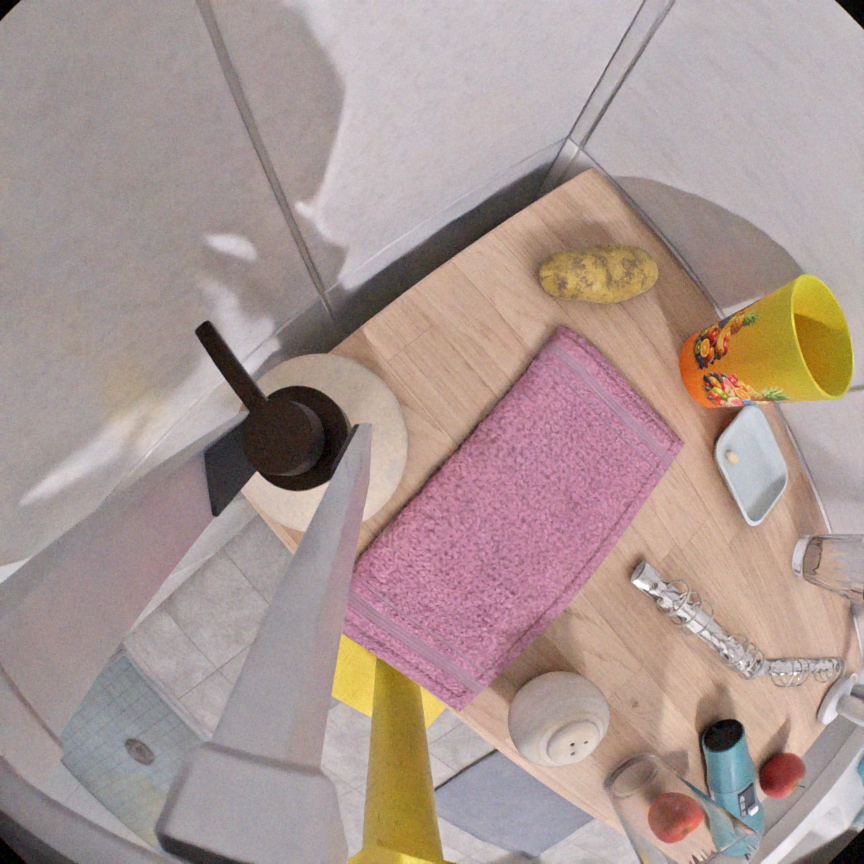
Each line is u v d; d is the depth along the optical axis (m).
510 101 0.195
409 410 0.273
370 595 0.250
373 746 0.600
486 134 0.218
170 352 0.188
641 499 0.268
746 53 0.121
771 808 0.297
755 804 0.212
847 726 0.301
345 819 0.972
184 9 0.053
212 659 0.986
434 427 0.274
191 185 0.113
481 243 0.285
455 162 0.229
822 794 0.242
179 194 0.112
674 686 0.276
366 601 0.249
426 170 0.217
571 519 0.266
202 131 0.096
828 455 0.265
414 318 0.277
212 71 0.078
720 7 0.107
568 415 0.270
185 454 0.088
